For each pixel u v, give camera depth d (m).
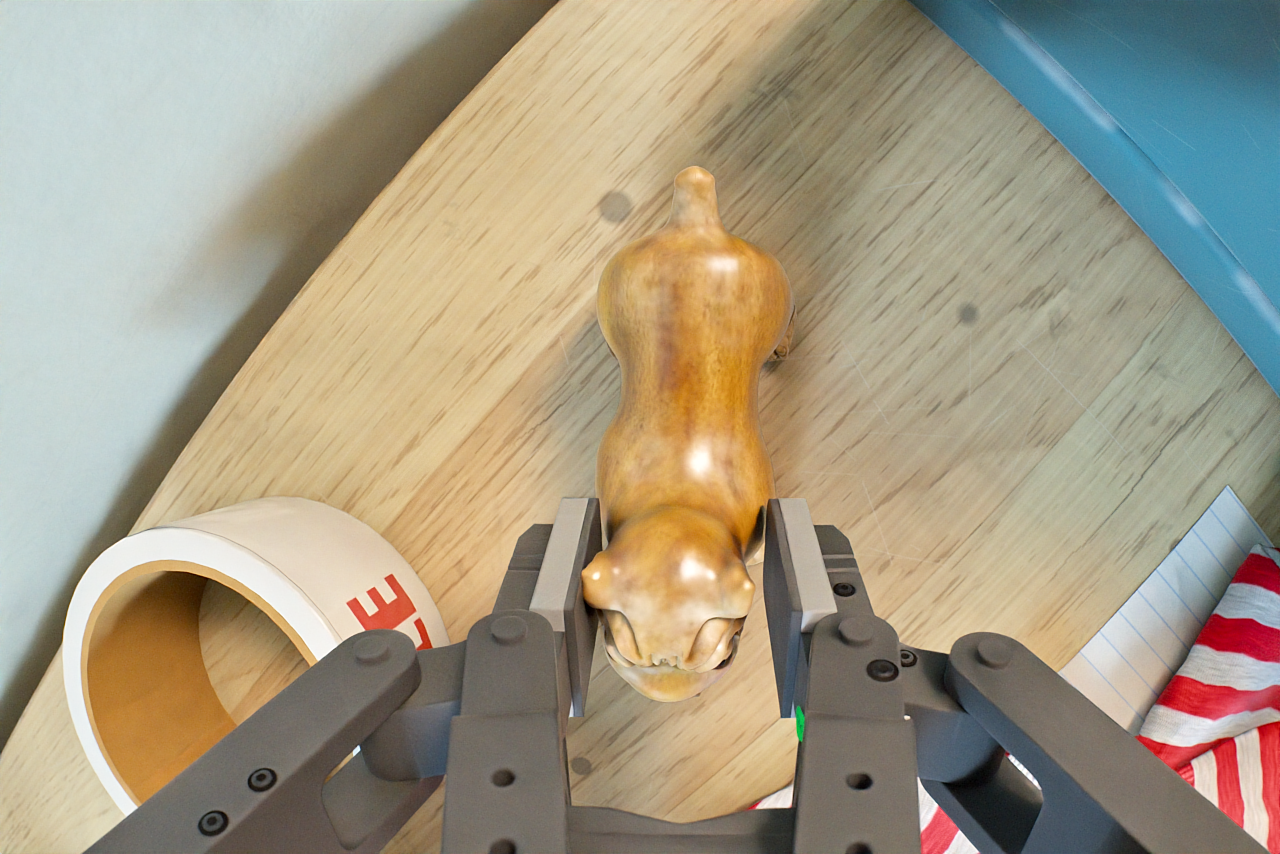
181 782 0.072
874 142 0.178
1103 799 0.070
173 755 0.175
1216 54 0.101
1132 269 0.173
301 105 0.167
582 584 0.117
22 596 0.206
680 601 0.116
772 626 0.131
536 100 0.185
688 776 0.191
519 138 0.185
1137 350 0.175
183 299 0.184
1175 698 0.168
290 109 0.164
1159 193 0.148
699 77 0.181
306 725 0.083
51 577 0.216
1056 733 0.080
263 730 0.081
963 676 0.091
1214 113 0.113
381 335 0.191
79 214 0.130
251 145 0.162
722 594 0.116
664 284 0.135
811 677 0.093
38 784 0.215
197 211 0.163
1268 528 0.173
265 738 0.080
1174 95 0.119
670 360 0.137
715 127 0.181
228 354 0.224
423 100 0.209
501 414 0.190
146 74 0.120
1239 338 0.162
